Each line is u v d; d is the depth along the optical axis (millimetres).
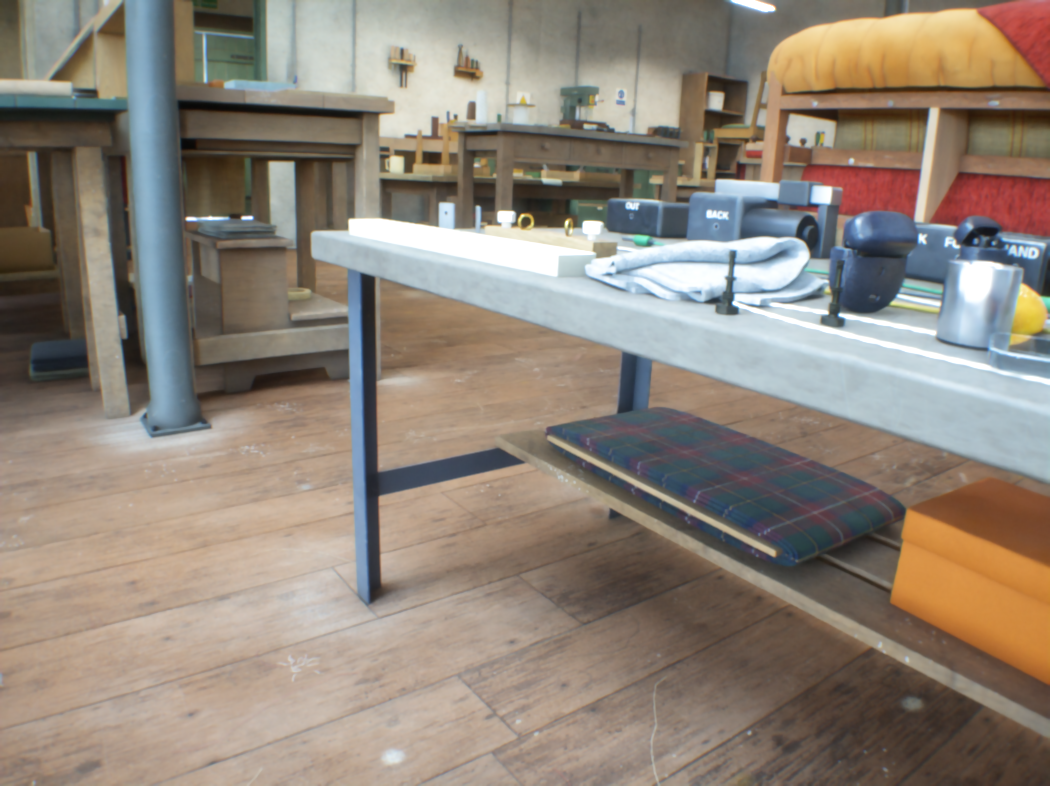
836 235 1015
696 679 1022
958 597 744
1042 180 1915
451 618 1140
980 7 6157
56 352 2260
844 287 555
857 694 995
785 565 870
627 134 4101
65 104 1644
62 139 1791
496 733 903
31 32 4543
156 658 993
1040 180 1919
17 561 1201
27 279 2822
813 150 2437
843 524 917
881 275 557
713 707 966
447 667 1025
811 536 882
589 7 7122
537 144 3719
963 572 737
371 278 1069
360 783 811
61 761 794
